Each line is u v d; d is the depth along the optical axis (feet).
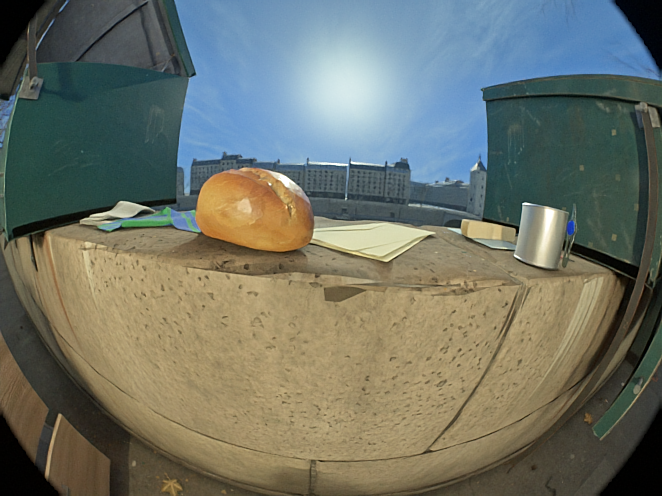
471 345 0.540
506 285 0.506
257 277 0.509
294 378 0.585
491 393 0.625
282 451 0.746
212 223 0.587
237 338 0.555
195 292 0.524
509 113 1.504
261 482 1.014
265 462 0.823
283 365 0.573
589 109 0.505
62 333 0.782
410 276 0.570
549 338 0.553
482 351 0.554
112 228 0.740
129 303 0.559
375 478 0.876
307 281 0.510
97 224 0.820
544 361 0.587
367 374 0.570
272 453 0.764
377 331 0.531
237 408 0.652
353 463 0.772
